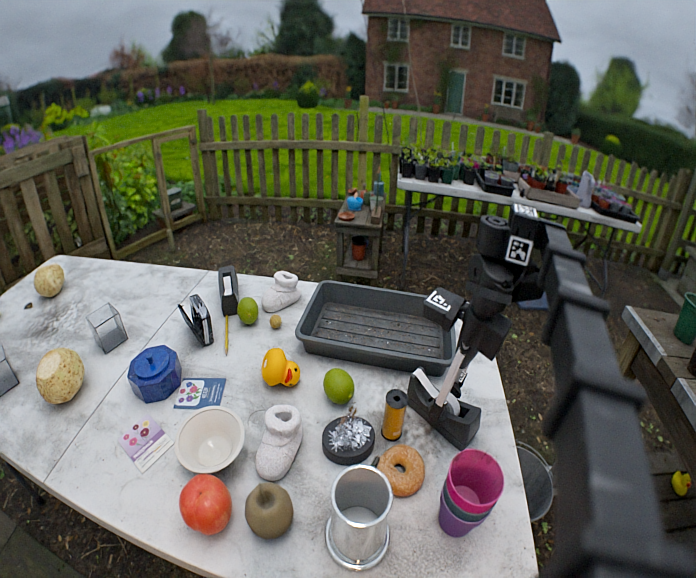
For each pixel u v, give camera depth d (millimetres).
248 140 3015
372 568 420
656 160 9854
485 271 413
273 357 665
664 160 9514
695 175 2242
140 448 545
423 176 2011
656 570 80
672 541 725
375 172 3021
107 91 16889
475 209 3904
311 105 13513
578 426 154
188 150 6521
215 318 874
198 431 557
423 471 523
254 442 586
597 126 14356
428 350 796
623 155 12159
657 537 94
